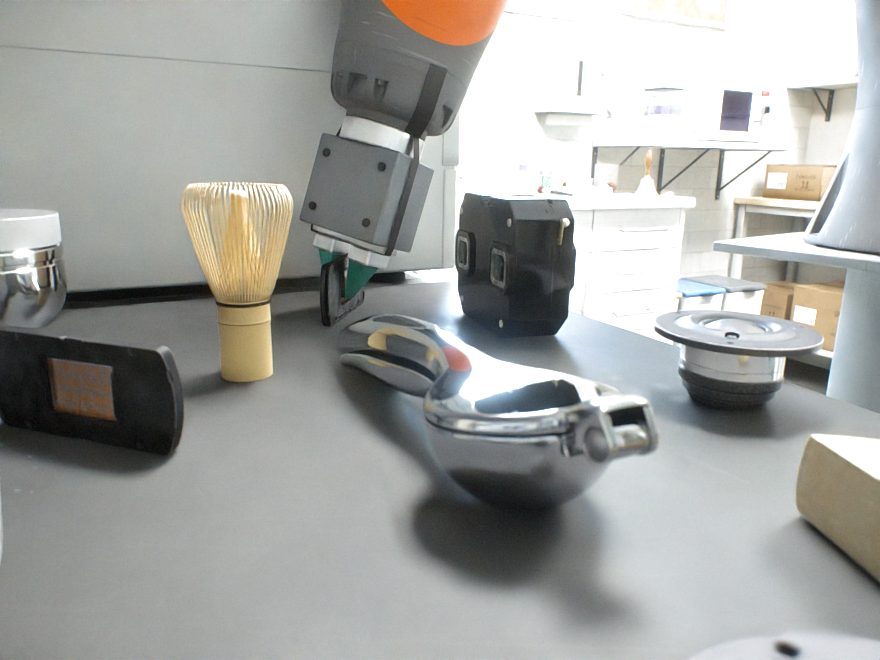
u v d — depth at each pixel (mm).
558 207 438
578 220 2165
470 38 467
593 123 2790
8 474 254
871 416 330
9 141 489
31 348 283
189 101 537
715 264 3317
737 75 3101
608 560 207
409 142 488
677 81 2946
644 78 2859
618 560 207
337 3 572
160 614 179
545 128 2689
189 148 545
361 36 457
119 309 522
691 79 2980
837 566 206
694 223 3187
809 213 2954
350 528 222
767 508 240
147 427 272
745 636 175
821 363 3472
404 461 271
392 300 575
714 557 210
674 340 328
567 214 437
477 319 497
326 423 308
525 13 2522
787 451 288
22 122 490
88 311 513
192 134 544
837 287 3036
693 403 343
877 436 306
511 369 260
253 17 544
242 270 371
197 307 534
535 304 442
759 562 207
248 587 190
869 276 788
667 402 344
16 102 486
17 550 206
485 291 478
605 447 184
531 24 2565
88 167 515
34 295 311
